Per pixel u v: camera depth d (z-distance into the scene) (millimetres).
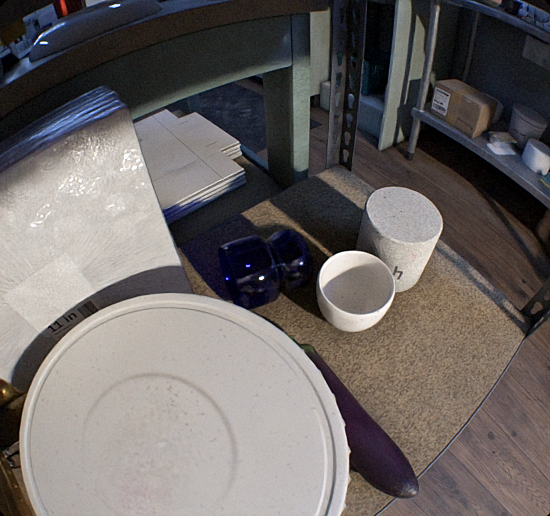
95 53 266
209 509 169
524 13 748
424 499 657
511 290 1060
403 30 1113
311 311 416
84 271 278
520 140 1148
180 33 312
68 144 197
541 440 682
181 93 378
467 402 322
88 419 206
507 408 784
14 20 156
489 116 1159
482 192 1420
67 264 260
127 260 306
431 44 1061
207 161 686
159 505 168
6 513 146
